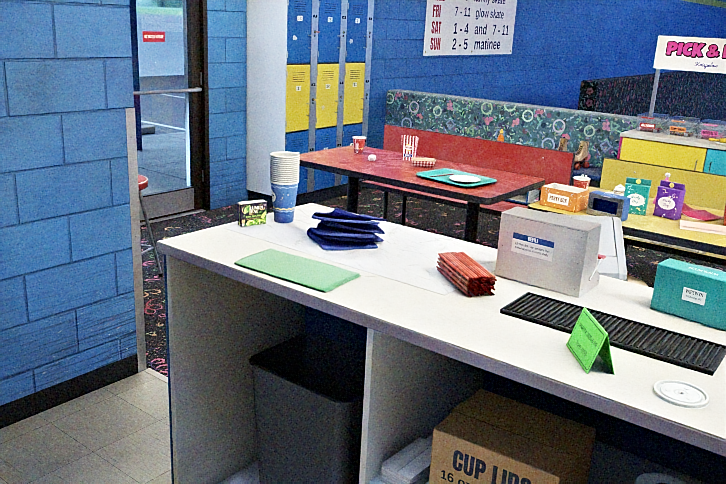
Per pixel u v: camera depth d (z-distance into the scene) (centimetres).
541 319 160.2
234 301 228.3
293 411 206.6
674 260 170.4
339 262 191.9
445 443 161.8
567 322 157.6
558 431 163.7
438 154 526.0
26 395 292.9
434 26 823.9
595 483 178.8
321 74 622.0
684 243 326.1
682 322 163.3
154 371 337.4
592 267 178.3
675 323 162.6
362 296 169.6
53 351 298.3
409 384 180.9
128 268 319.0
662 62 592.2
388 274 184.7
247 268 184.5
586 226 173.9
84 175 292.0
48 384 299.9
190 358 218.6
